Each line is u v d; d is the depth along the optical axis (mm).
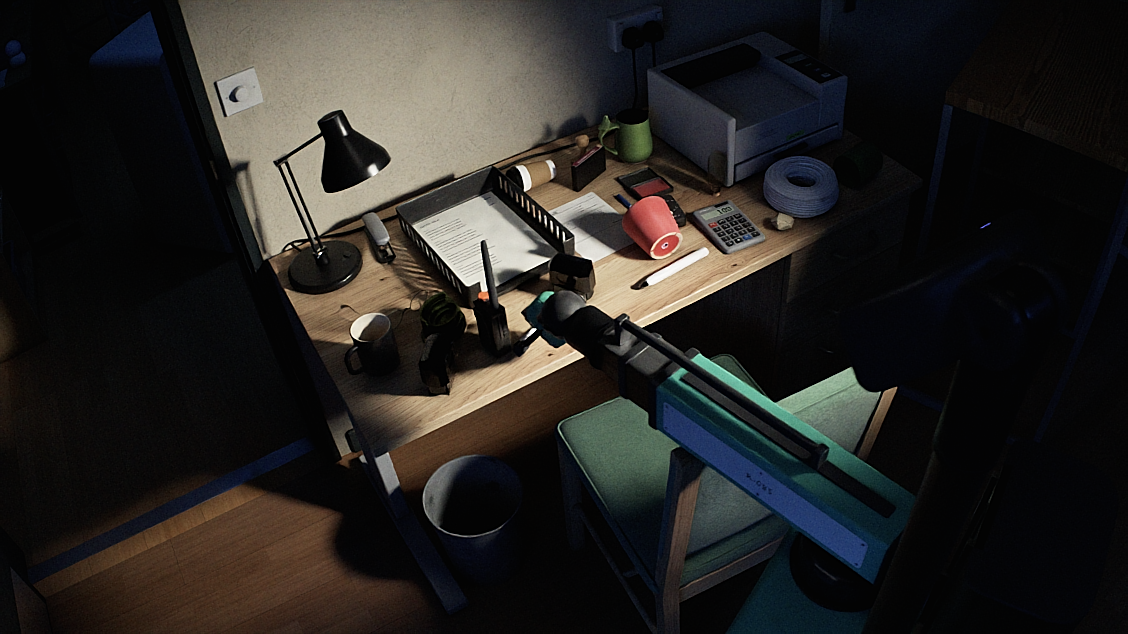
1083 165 2454
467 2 1889
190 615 2140
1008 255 594
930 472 709
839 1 2253
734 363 1991
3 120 3168
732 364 1983
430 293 1842
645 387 1267
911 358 583
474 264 1886
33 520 2387
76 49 5141
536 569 2192
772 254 1843
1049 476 952
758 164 2017
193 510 2393
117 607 2160
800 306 2054
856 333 590
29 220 3489
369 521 2334
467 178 2029
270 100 1780
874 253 2103
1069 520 904
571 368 2680
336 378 1688
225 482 2457
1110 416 2327
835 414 1366
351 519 2343
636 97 2228
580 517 2125
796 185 1922
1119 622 1854
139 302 3100
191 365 2829
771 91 2043
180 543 2311
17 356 2948
